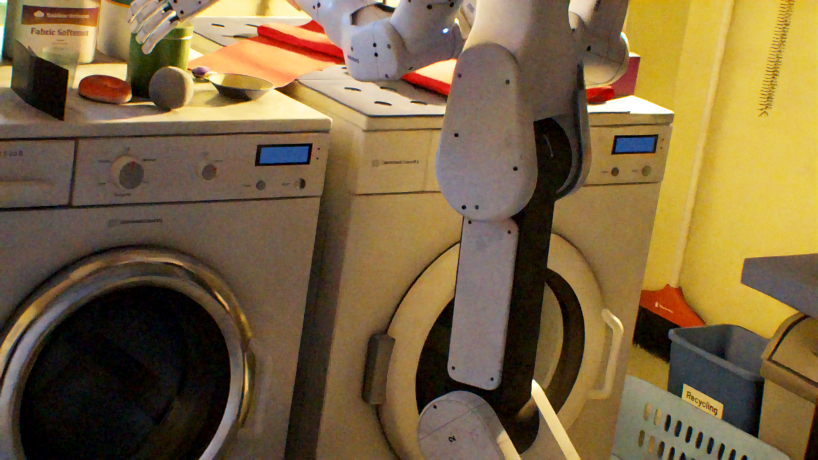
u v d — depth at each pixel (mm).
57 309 3439
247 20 4326
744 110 5135
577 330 4105
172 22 3500
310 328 3879
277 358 3770
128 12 3547
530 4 3278
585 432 4243
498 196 3297
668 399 4857
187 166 3545
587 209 4068
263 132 3611
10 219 3397
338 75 3974
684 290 5325
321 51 4103
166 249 3554
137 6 3529
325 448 3890
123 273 3487
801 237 5007
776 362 4759
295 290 3747
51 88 3420
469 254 3401
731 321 5200
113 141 3454
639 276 4196
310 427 3895
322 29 4234
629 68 4174
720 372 4891
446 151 3331
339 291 3804
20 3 3704
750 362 5092
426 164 3819
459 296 3423
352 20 3359
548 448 3518
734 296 5188
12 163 3365
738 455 4694
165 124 3498
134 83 3622
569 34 3377
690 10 5265
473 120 3298
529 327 3448
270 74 3904
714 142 5220
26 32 3715
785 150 5035
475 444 3403
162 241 3567
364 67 3308
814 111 4958
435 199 3859
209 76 3733
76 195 3446
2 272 3418
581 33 3403
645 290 5344
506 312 3385
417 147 3796
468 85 3293
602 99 4088
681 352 4989
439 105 3862
